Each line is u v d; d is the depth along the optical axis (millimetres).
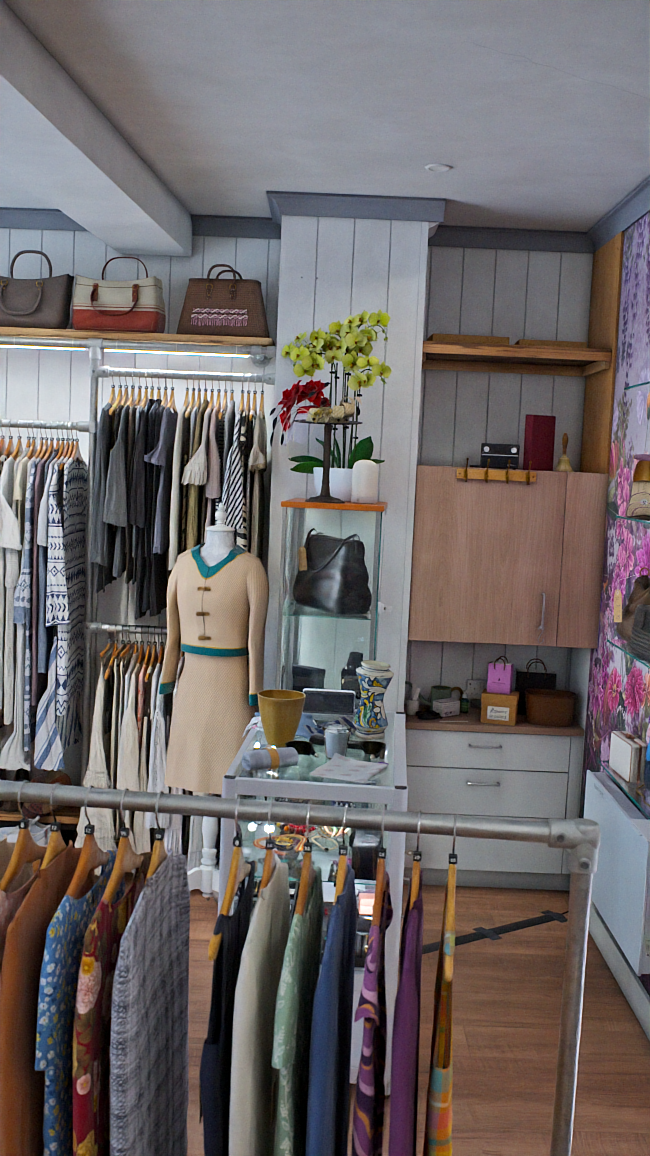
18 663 4536
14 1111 1787
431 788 4792
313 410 4095
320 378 4497
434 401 4983
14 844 2089
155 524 4486
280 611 4148
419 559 4570
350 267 4454
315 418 4084
